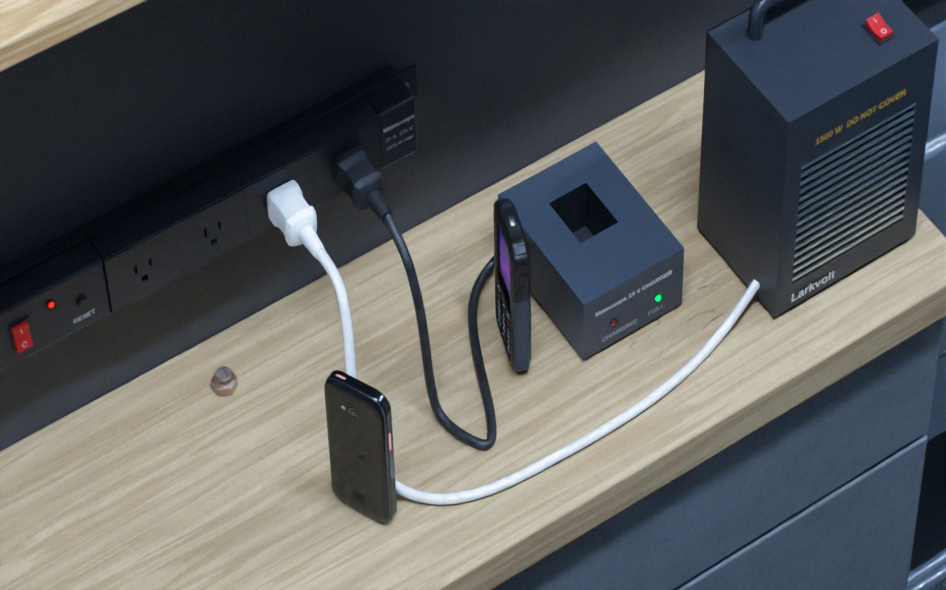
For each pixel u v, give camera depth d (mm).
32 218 2074
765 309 2265
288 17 2108
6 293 2064
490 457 2178
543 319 2265
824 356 2233
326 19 2133
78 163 2069
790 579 2432
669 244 2227
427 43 2215
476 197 2352
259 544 2132
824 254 2241
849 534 2447
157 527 2145
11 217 2061
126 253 2092
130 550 2132
